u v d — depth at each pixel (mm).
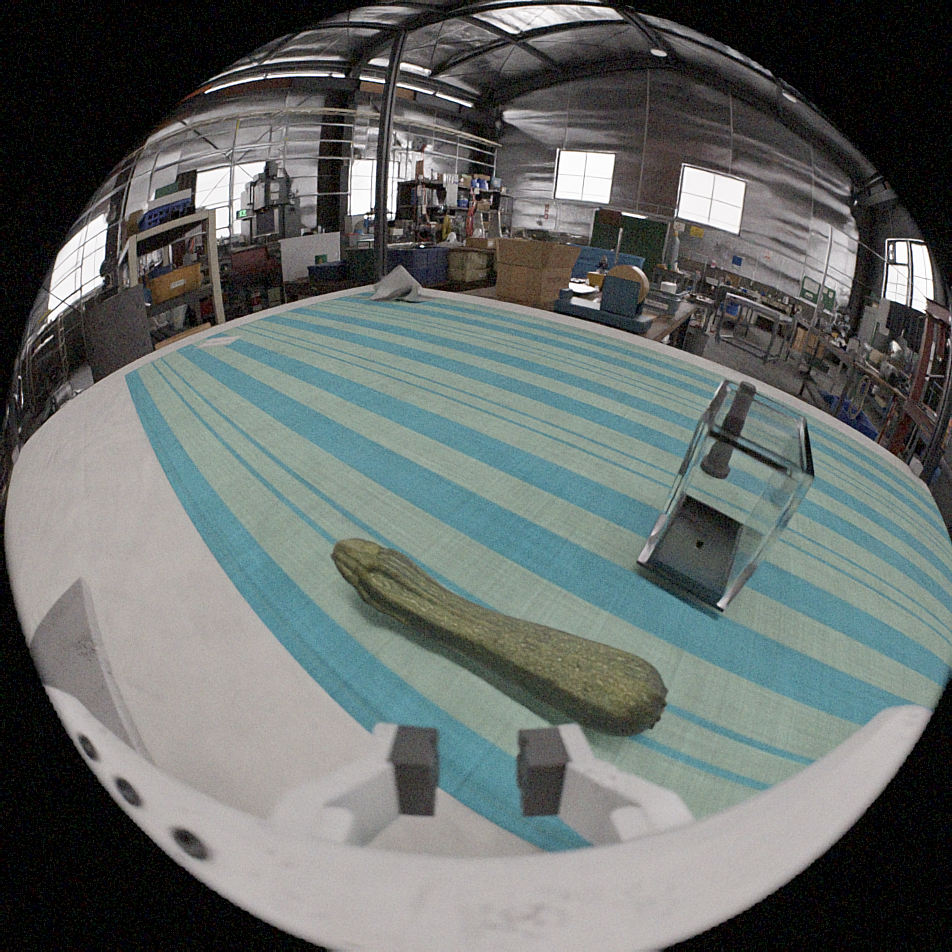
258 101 3460
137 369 484
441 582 211
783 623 192
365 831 51
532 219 10163
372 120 6096
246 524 228
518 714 153
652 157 7160
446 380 437
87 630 116
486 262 2644
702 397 483
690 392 492
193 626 162
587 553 237
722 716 148
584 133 7654
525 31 3934
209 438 309
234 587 189
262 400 376
